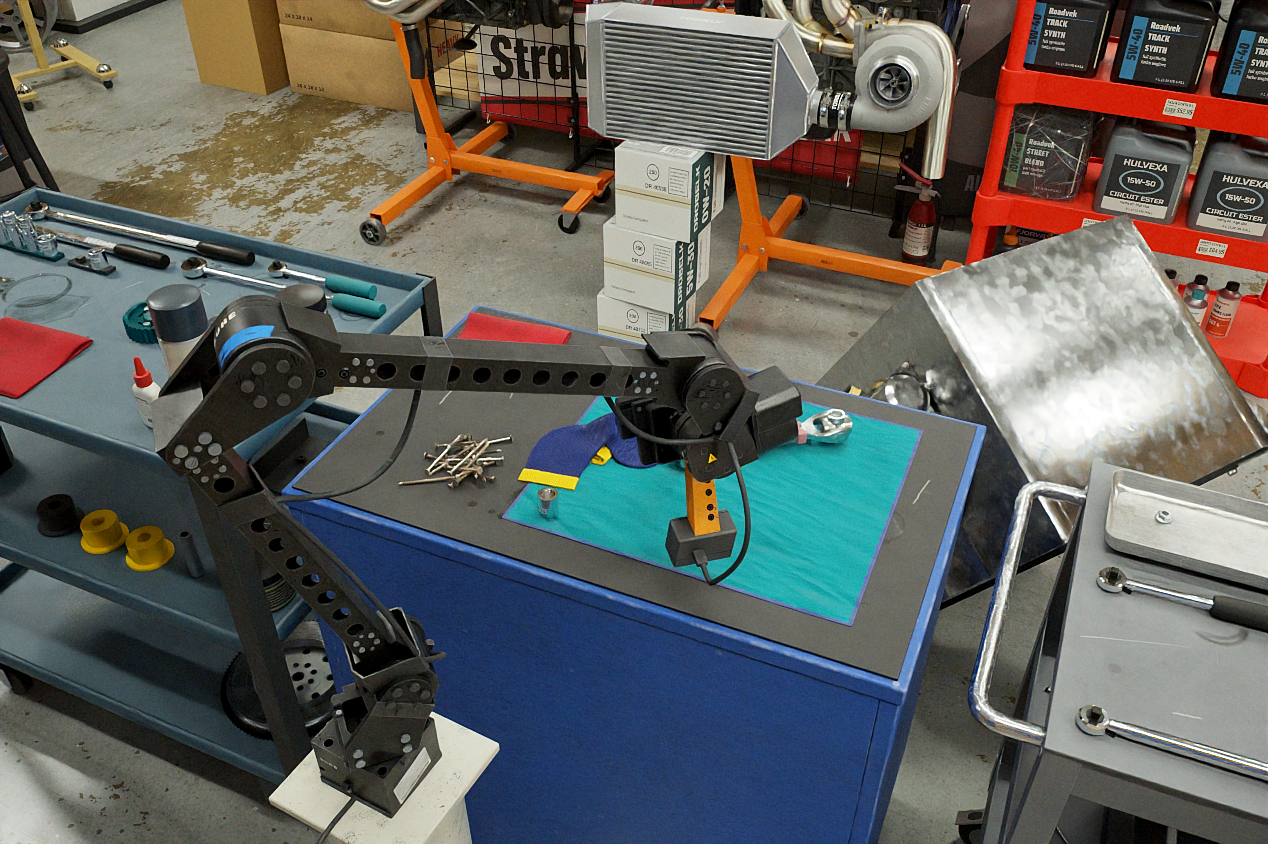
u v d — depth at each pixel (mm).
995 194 3056
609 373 969
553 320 3376
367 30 4565
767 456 1451
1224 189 2831
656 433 1156
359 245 3763
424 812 1140
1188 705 1151
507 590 1332
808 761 1283
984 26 3350
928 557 1301
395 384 888
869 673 1168
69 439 1505
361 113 4708
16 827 1994
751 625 1217
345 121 4638
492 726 1524
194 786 2067
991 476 1811
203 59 4936
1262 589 1284
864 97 2581
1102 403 1838
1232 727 1128
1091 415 1821
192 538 1733
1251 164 2783
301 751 1785
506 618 1365
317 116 4685
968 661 2305
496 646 1409
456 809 1191
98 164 4311
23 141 3244
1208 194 2857
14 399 1593
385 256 3701
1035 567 2525
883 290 3515
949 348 1806
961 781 2073
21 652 2100
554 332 1661
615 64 2712
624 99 2758
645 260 2925
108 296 1824
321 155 4362
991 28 3344
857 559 1298
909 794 2051
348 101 4819
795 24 2713
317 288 1634
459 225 3878
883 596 1252
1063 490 1467
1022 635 2362
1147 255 2002
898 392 1861
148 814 2018
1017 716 1798
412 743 1111
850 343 3271
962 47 3411
